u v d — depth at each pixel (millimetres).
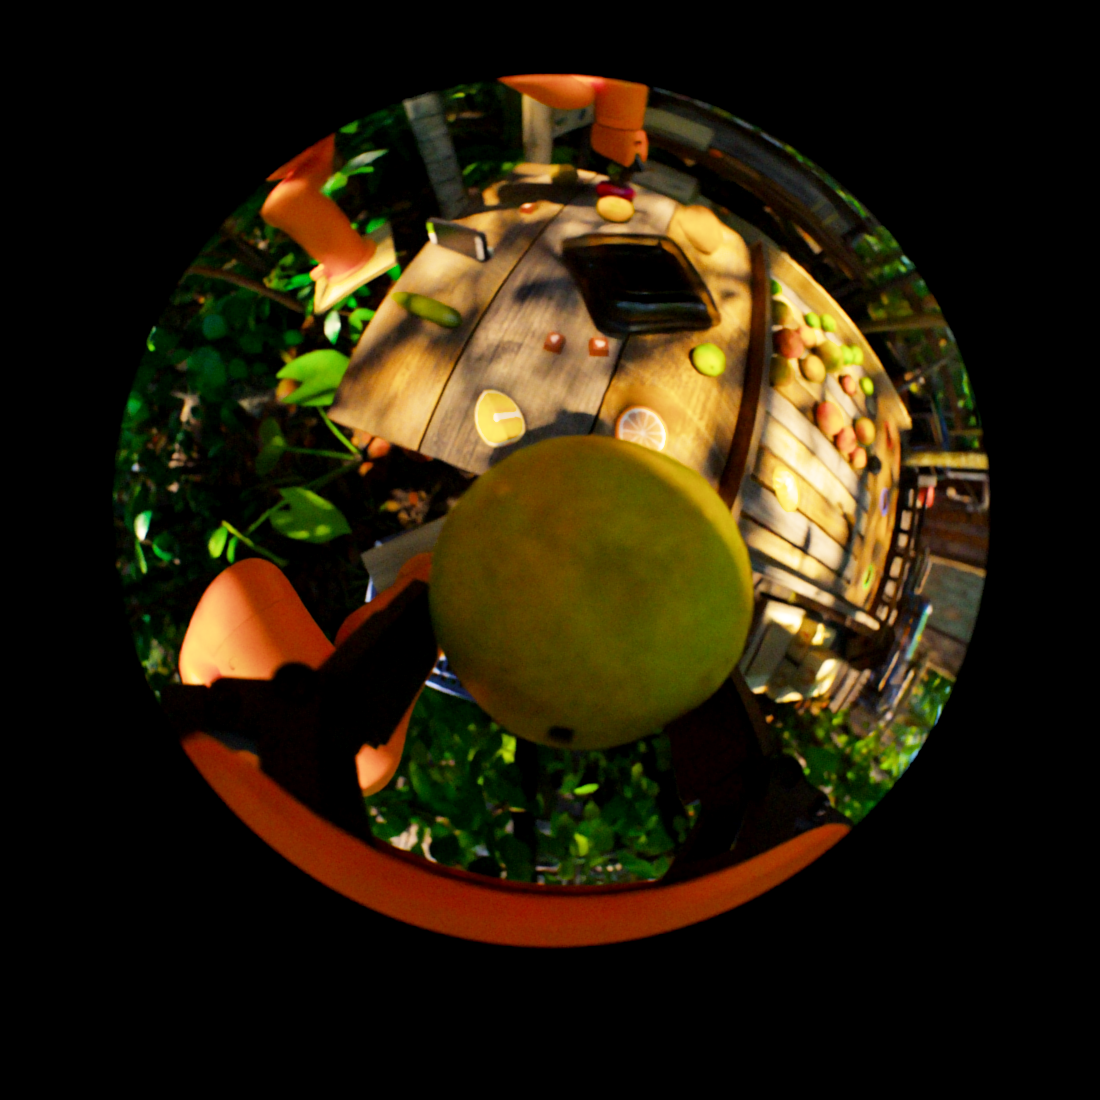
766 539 432
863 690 1618
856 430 406
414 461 1175
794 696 1099
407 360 359
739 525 427
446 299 351
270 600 100
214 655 54
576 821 773
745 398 374
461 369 365
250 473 1027
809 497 430
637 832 610
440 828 421
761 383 333
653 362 374
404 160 420
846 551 456
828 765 526
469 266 345
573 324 364
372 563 367
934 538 1016
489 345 363
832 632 1064
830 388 411
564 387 373
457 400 369
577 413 377
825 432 396
